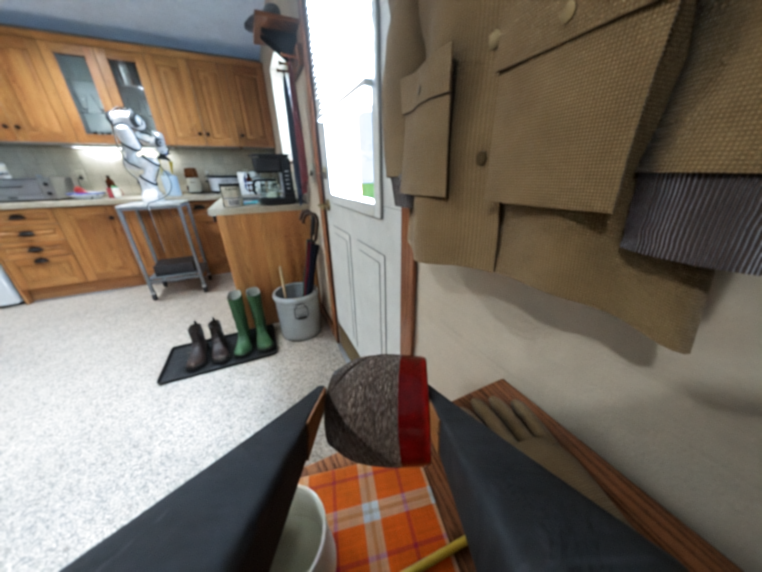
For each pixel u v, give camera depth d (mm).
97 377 1585
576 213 224
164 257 2829
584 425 368
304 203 1937
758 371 223
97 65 2340
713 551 251
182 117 2698
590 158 195
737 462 244
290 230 1930
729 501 253
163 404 1392
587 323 340
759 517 238
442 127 327
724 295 232
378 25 650
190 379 1559
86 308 2417
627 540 64
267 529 78
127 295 2668
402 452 142
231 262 1835
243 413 1333
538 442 324
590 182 199
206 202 2817
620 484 305
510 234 305
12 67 2154
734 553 257
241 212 1754
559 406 398
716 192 158
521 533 66
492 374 517
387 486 303
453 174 348
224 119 2849
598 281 232
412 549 252
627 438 323
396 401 145
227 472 87
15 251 2341
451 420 122
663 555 61
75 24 2277
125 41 2565
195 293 2692
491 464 92
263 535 75
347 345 1659
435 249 403
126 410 1359
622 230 214
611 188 188
